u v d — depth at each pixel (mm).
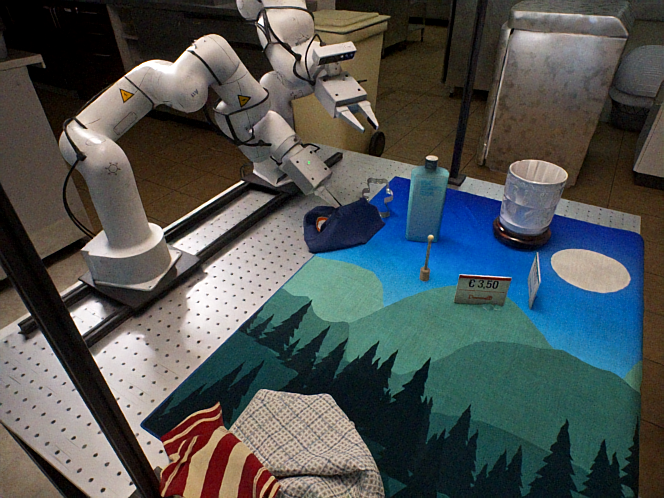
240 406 667
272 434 602
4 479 1312
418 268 934
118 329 807
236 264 956
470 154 3171
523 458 595
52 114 4010
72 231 2145
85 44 3741
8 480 1310
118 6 3310
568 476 574
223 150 3288
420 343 764
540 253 971
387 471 584
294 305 847
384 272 923
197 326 806
